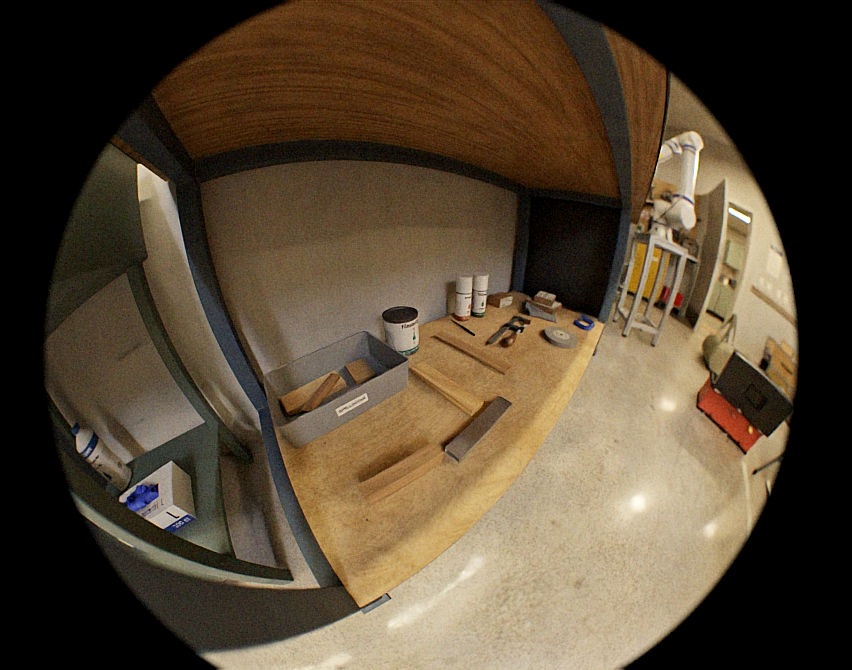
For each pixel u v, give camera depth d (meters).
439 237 0.789
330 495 0.321
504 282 1.248
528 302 1.036
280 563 0.290
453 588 0.280
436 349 0.724
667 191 1.128
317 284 0.578
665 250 0.820
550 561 0.292
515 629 0.166
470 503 0.310
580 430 0.609
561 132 0.245
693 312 1.330
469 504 0.309
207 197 0.263
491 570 0.307
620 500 0.361
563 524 0.365
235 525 0.338
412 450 0.412
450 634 0.181
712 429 0.372
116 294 0.161
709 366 0.681
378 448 0.416
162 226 0.209
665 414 0.557
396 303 0.801
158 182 0.143
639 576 0.150
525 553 0.327
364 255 0.634
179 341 0.346
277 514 0.405
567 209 0.852
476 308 0.905
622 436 0.543
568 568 0.261
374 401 0.504
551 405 0.485
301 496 0.311
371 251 0.643
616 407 0.662
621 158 0.193
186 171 0.145
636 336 1.159
